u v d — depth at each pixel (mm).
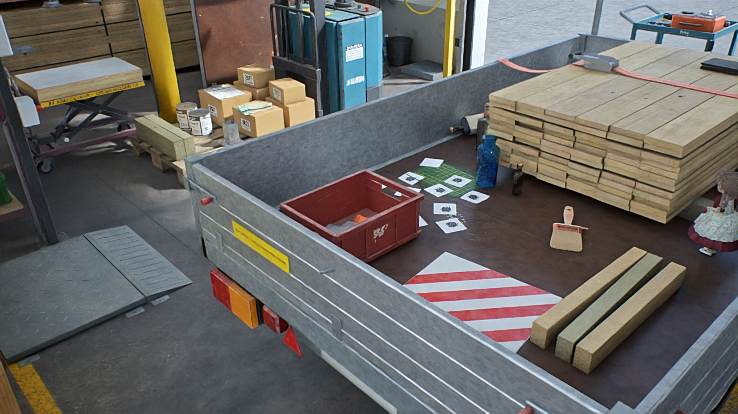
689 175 2079
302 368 2514
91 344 2667
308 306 1742
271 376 2477
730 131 2228
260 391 2406
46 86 3989
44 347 2636
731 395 2363
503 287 1882
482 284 1897
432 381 1415
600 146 2175
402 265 2001
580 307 1711
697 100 2315
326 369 2507
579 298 1721
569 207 2315
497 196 2419
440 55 6305
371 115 2557
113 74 4228
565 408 1126
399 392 1534
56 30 5343
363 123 2541
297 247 1677
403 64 6424
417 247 2096
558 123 2243
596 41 3481
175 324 2775
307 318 1773
